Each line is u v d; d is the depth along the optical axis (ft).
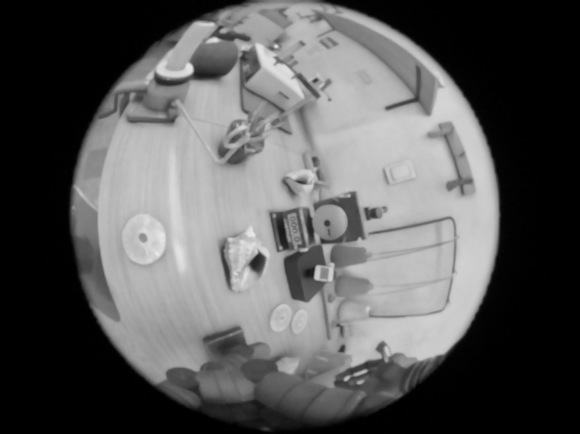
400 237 1.359
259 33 1.526
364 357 1.528
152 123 0.467
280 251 1.054
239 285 0.643
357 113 1.510
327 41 1.337
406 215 1.297
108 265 0.242
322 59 1.584
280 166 1.312
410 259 1.261
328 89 1.701
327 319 1.372
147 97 0.320
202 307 0.561
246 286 0.680
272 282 0.960
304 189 1.245
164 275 0.468
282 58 1.082
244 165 0.980
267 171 1.158
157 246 0.459
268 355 0.413
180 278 0.525
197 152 0.708
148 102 0.351
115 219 0.318
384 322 1.417
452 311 0.612
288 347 0.897
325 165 1.972
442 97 0.510
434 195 1.021
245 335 0.680
